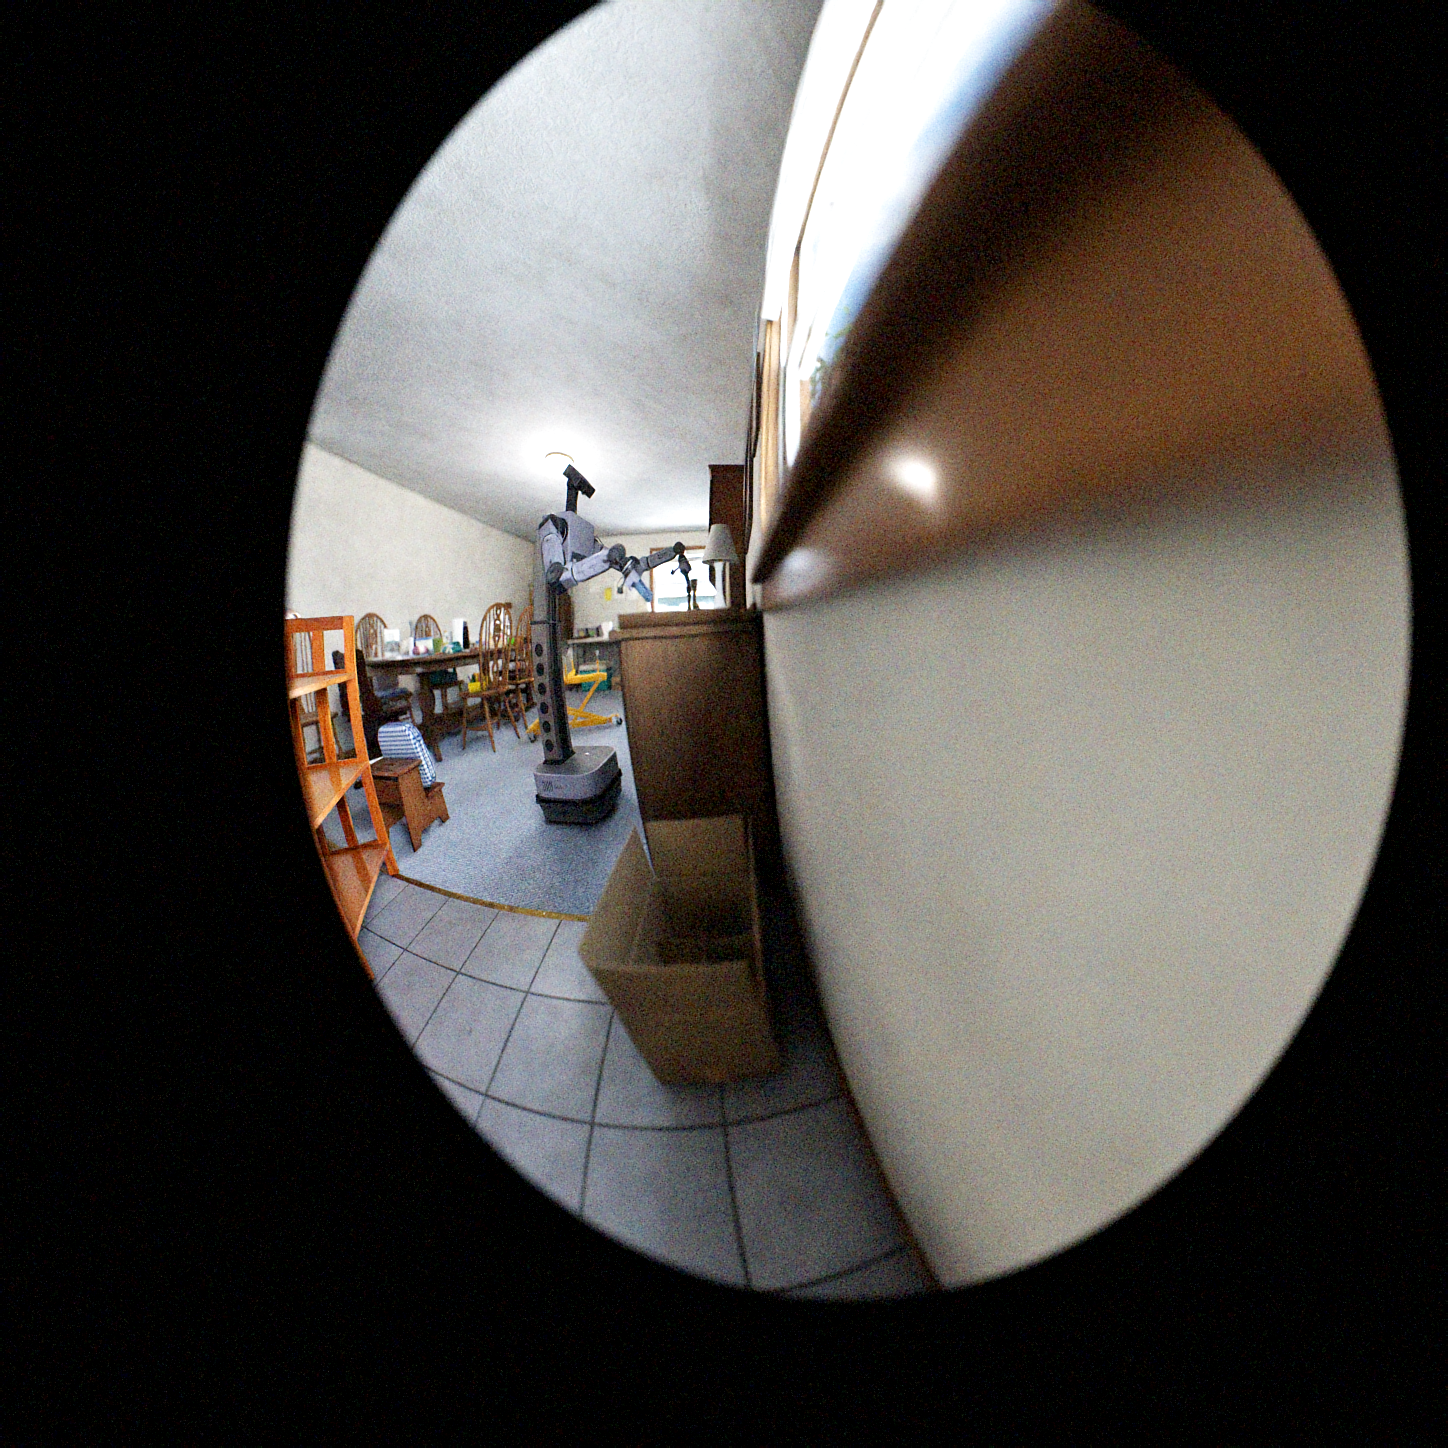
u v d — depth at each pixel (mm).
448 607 1924
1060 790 70
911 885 146
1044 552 76
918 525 112
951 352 84
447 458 1233
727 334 1435
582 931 595
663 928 617
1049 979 60
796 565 334
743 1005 364
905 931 151
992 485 76
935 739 129
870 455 147
